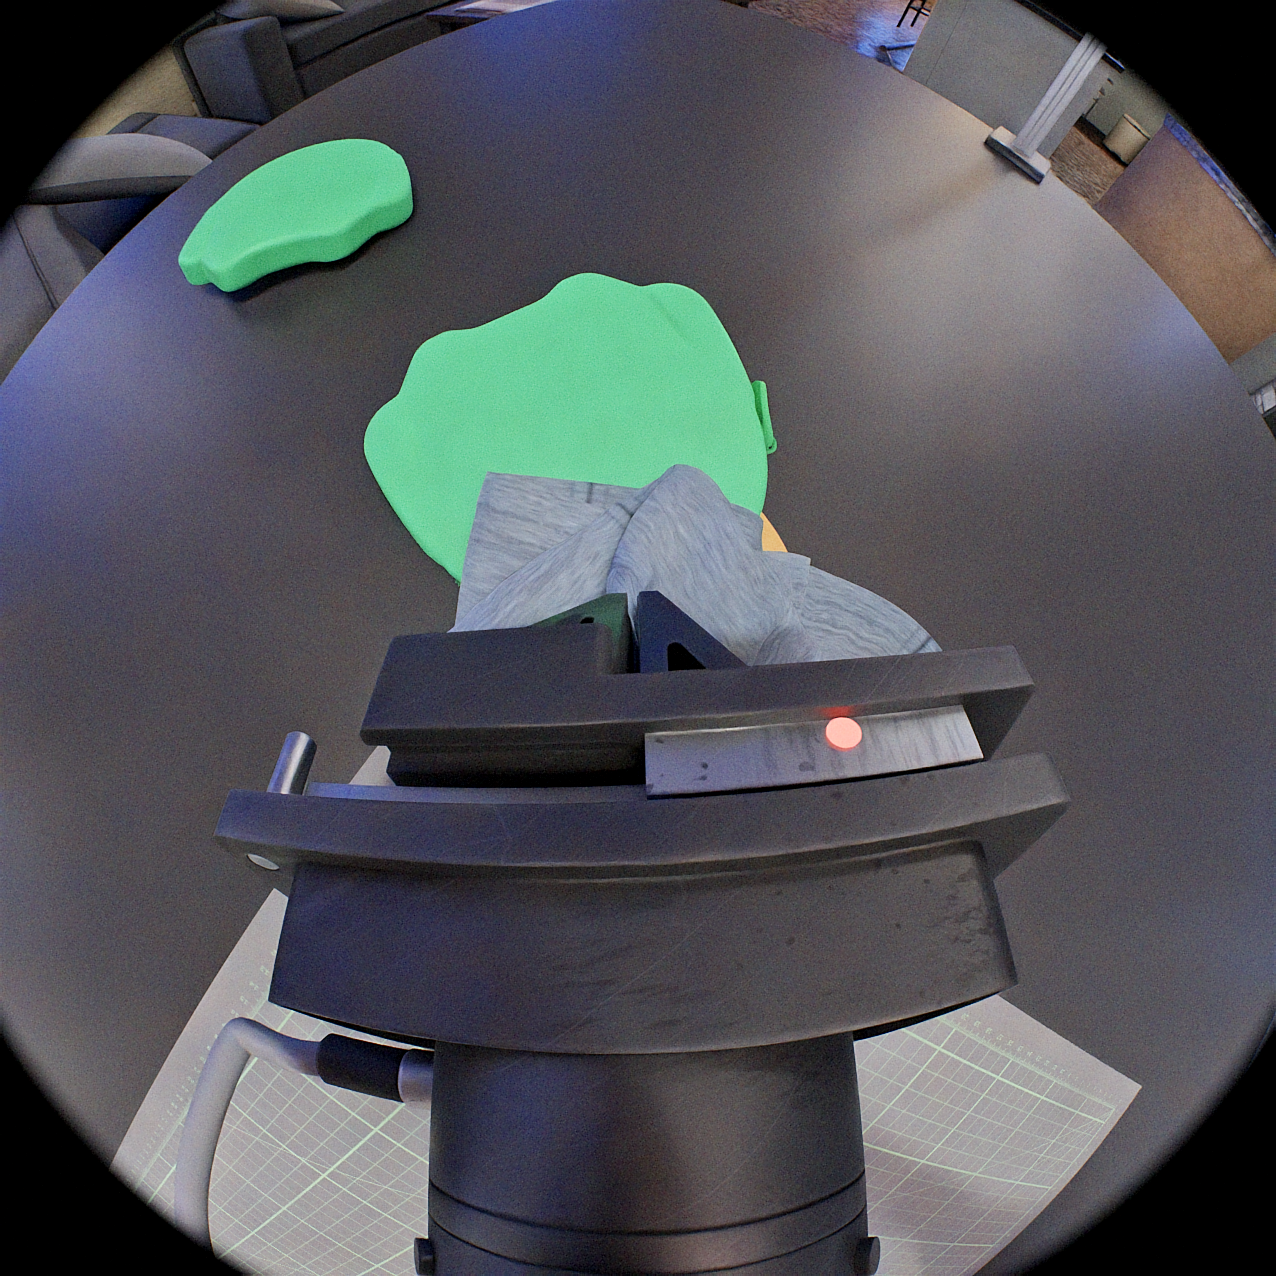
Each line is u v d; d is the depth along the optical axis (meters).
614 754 0.071
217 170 0.207
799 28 0.299
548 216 0.204
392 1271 0.107
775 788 0.058
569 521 0.144
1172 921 0.169
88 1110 0.100
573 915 0.050
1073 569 0.194
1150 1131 0.139
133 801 0.145
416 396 0.152
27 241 0.262
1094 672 0.186
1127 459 0.213
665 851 0.051
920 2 2.546
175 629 0.158
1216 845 0.179
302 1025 0.135
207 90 0.963
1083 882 0.169
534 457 0.150
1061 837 0.172
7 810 0.131
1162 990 0.161
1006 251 0.236
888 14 2.090
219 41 0.678
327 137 0.214
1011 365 0.213
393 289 0.190
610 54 0.249
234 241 0.158
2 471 0.158
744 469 0.155
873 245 0.219
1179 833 0.178
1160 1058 0.152
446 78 0.232
